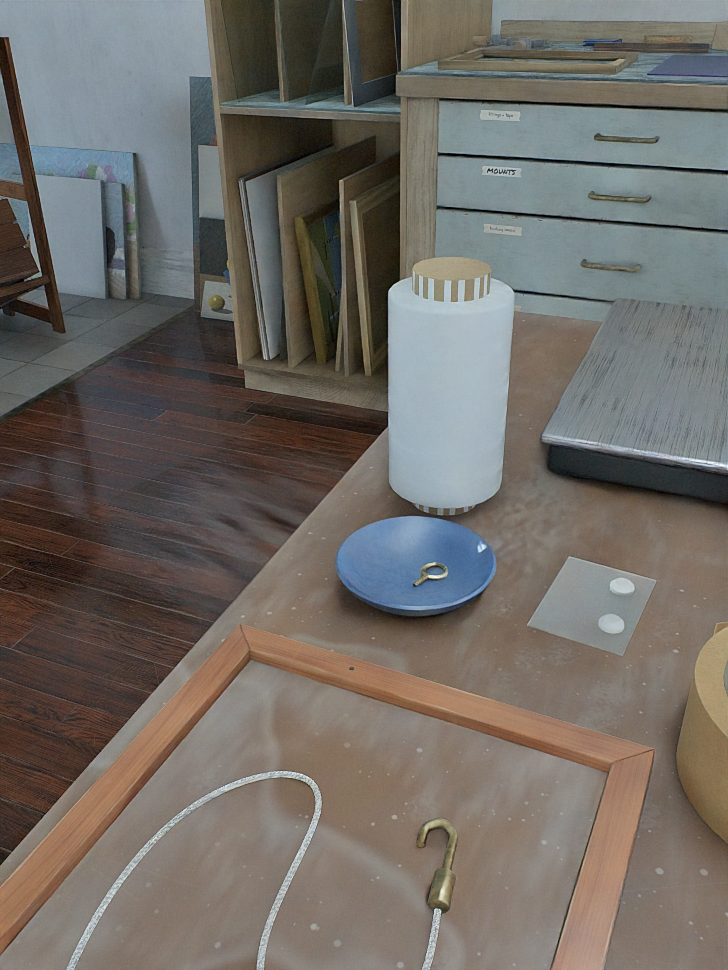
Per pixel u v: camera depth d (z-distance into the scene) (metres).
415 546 0.523
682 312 0.768
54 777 1.360
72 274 3.299
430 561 0.513
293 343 2.456
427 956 0.297
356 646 0.456
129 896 0.320
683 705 0.417
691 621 0.470
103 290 3.268
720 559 0.517
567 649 0.452
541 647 0.454
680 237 1.775
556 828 0.342
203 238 3.000
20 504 2.047
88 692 1.517
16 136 2.687
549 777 0.364
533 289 1.941
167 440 2.310
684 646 0.453
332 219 2.488
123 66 2.965
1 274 2.738
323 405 2.477
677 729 0.405
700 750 0.356
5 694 1.516
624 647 0.451
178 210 3.145
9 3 3.018
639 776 0.356
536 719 0.384
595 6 2.355
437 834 0.341
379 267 2.477
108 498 2.064
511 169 1.839
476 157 1.868
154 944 0.304
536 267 1.916
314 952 0.301
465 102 1.813
